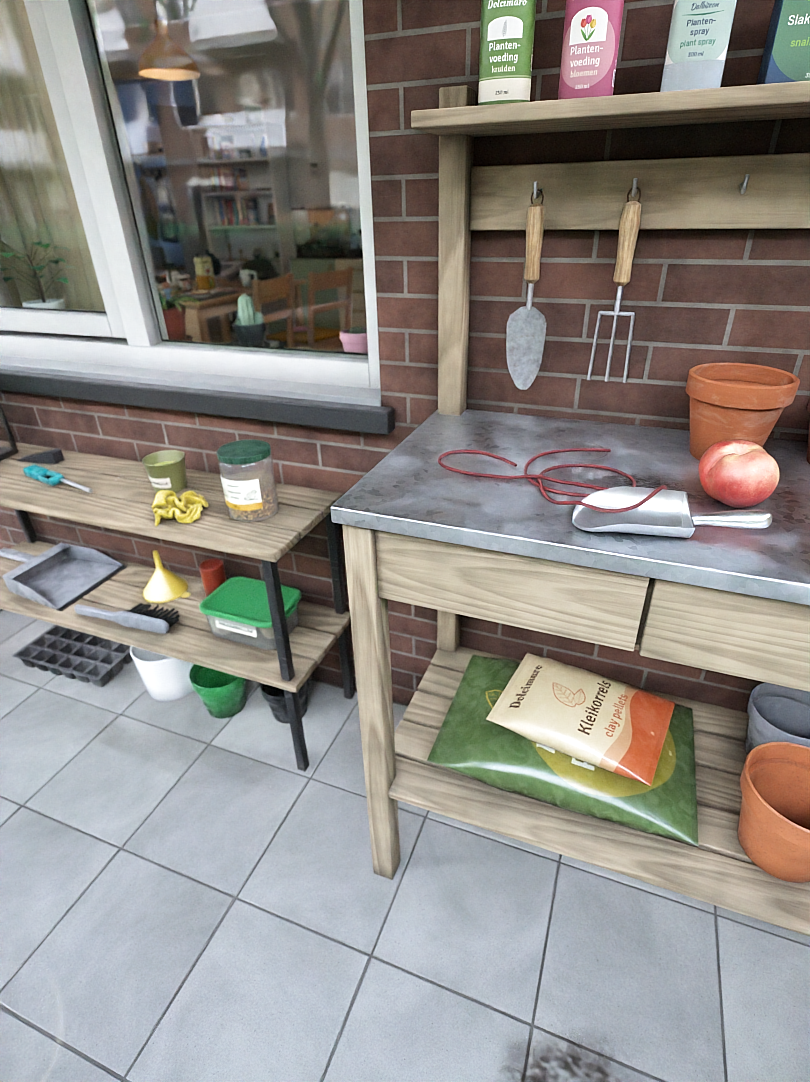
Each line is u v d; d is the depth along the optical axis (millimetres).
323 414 1218
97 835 1296
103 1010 1012
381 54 914
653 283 929
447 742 1100
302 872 1215
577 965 1058
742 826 945
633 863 939
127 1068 943
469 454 930
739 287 890
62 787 1405
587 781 988
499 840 1270
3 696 1673
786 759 963
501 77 782
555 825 999
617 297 906
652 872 926
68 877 1215
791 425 953
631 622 719
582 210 896
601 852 956
